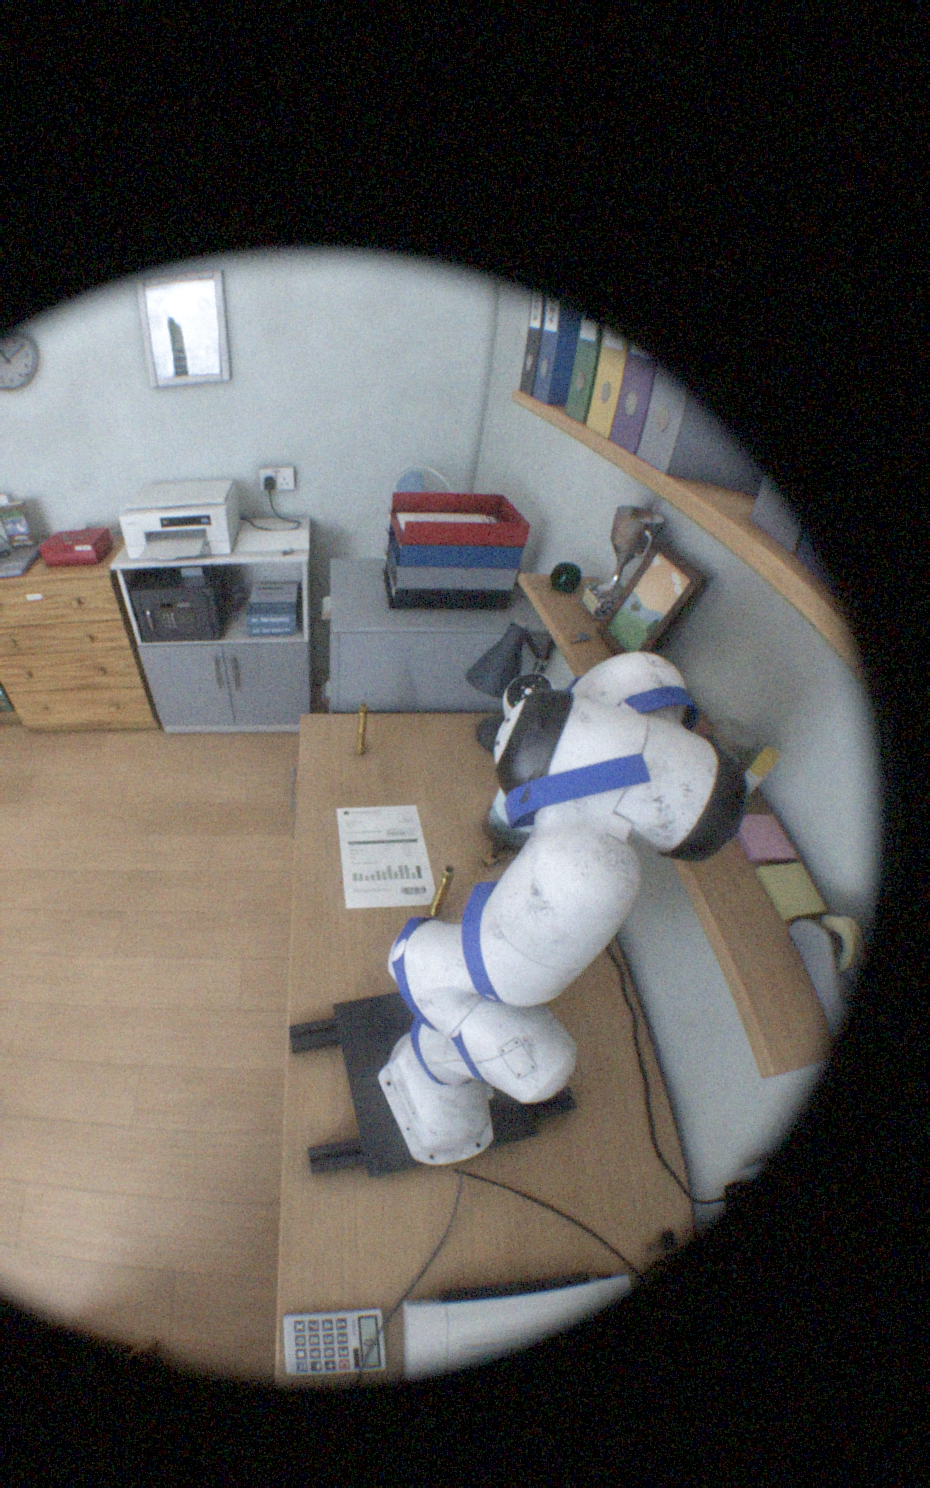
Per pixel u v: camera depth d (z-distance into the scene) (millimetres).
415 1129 784
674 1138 787
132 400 1808
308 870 1180
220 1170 1387
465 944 497
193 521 1827
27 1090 1524
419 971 580
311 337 1647
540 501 1406
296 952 1049
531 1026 527
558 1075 505
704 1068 770
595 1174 765
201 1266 1225
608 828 391
